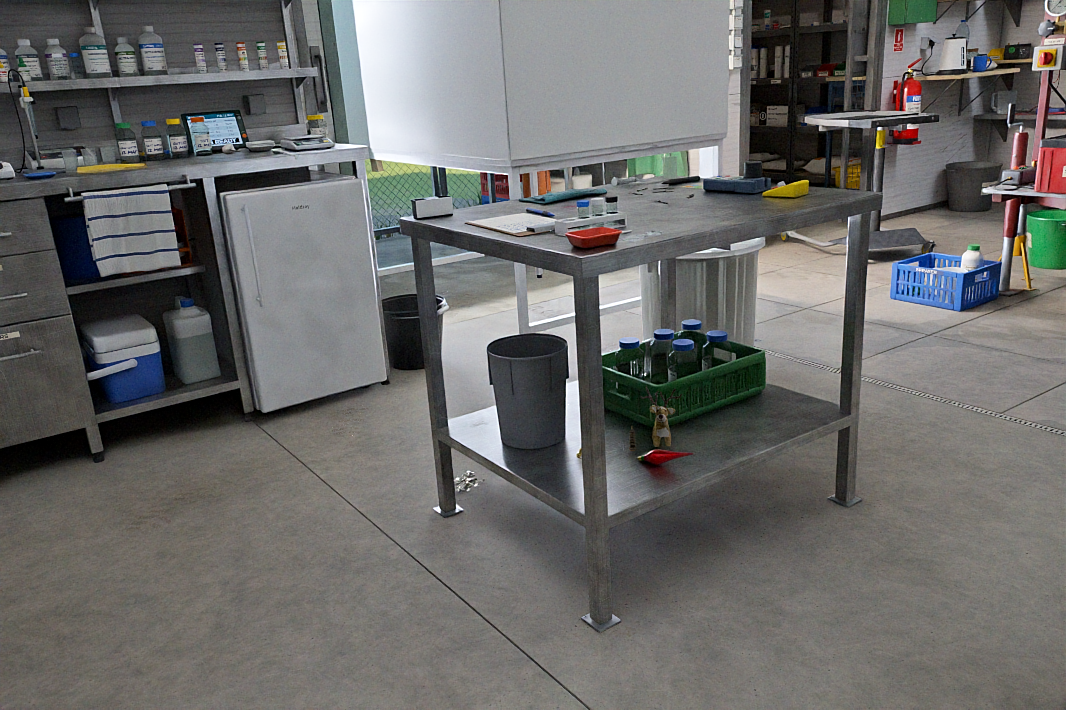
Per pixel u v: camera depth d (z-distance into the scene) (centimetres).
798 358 341.7
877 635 179.3
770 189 223.2
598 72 319.4
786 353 347.9
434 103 342.8
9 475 282.7
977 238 522.9
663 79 336.6
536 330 332.0
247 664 183.0
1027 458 249.8
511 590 202.3
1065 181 337.8
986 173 589.1
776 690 165.7
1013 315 376.4
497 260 550.9
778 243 546.1
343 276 314.6
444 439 228.5
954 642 176.0
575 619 190.3
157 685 178.7
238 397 338.9
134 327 294.6
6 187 254.0
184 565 222.4
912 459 253.3
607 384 233.0
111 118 315.6
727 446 209.7
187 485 266.9
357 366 325.6
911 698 161.9
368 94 390.7
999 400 290.3
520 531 227.6
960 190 599.4
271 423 310.9
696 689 167.2
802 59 756.0
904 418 281.0
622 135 331.8
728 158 496.5
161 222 275.0
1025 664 169.0
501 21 293.7
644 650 179.0
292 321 307.4
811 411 226.8
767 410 229.2
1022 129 387.4
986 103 631.1
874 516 224.1
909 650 174.5
